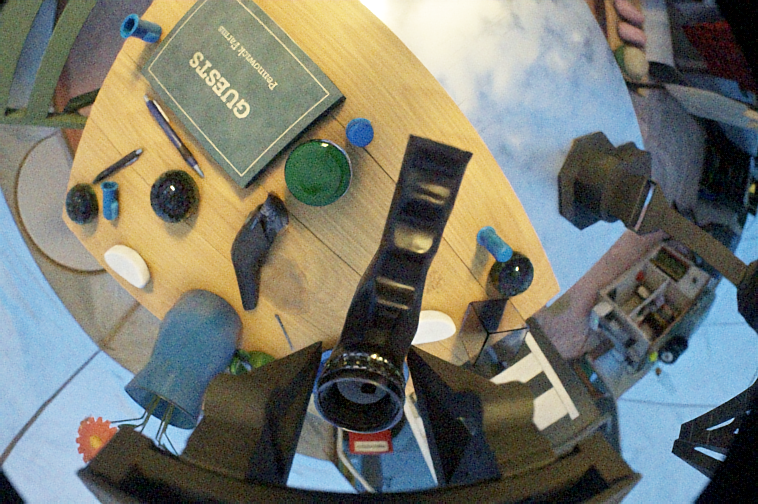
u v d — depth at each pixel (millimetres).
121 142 265
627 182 307
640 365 910
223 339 332
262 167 279
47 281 513
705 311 618
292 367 95
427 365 106
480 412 62
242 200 316
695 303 716
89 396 358
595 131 366
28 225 465
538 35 297
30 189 488
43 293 447
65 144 703
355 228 339
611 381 1360
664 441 486
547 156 392
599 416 495
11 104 331
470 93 350
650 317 1065
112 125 252
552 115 359
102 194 294
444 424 92
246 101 246
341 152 252
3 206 334
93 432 111
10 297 243
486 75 336
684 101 357
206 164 293
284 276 366
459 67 332
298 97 249
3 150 336
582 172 383
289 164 253
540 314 1400
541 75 329
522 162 398
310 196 268
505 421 59
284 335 418
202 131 256
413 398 695
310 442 1049
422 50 322
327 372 113
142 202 307
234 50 219
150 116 257
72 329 527
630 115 343
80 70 650
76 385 348
